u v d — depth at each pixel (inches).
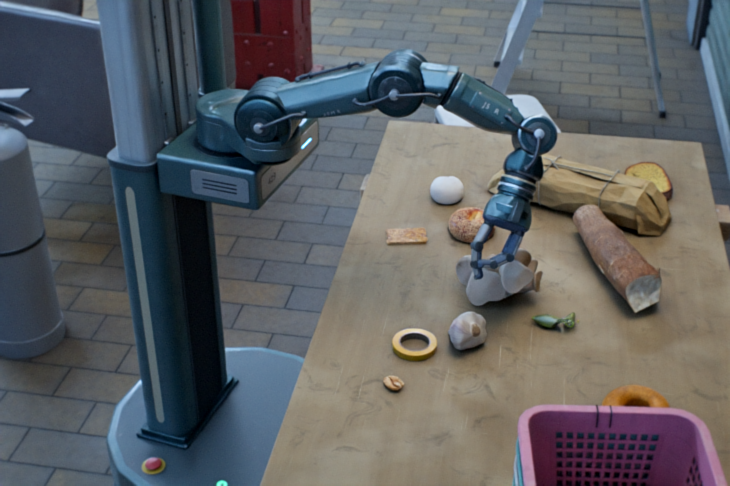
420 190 84.53
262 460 86.33
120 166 75.01
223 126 72.27
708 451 46.59
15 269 107.94
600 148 90.98
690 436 48.54
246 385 94.49
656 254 76.41
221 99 74.10
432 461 58.15
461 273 72.03
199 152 74.36
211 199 74.31
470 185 85.26
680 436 48.99
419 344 67.21
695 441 48.11
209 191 73.94
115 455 86.89
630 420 48.99
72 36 121.01
